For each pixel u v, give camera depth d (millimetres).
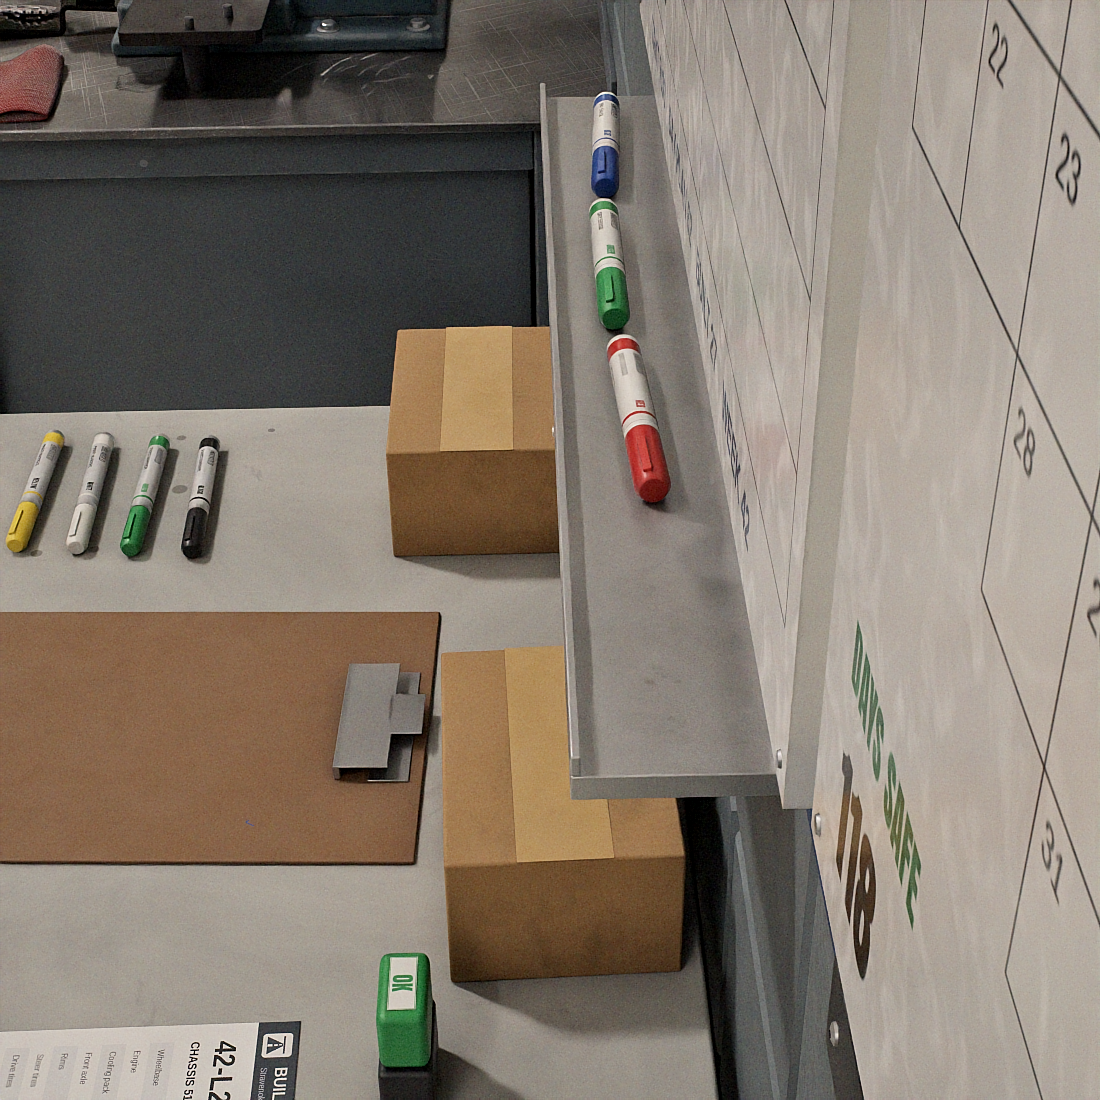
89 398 2177
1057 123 291
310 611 1224
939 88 372
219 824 1056
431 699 1148
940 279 375
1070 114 284
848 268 514
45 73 1983
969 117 348
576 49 2063
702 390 935
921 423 396
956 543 366
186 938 989
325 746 1109
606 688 744
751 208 682
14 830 1054
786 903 734
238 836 1048
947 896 380
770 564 649
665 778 702
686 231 954
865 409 461
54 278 2087
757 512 683
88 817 1062
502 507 1250
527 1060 920
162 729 1124
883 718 446
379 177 2024
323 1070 917
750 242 687
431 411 1265
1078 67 279
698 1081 908
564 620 765
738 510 745
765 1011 824
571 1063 918
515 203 2044
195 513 1294
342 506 1325
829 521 563
